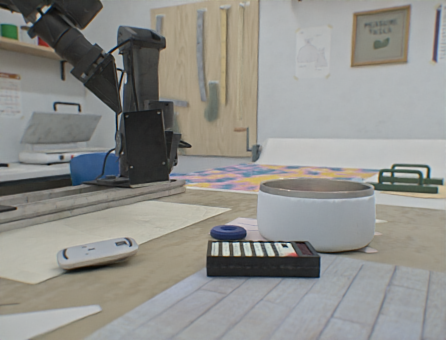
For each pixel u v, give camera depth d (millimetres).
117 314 458
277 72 2783
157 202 1126
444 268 618
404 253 686
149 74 1050
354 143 2266
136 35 1024
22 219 851
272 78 2802
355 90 2567
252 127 2878
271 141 2486
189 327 420
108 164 2190
